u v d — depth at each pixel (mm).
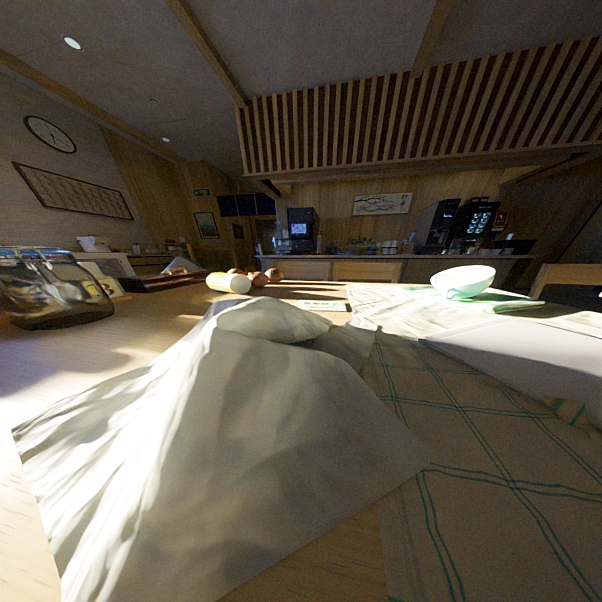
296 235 2428
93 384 147
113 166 2298
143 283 469
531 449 98
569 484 83
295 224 2360
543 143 1586
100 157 2171
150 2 1102
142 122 2108
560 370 152
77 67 1486
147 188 2711
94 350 199
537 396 127
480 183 2468
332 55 1398
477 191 2517
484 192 2509
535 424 111
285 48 1350
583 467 89
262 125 1884
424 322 278
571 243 2519
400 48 1351
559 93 1420
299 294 473
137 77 1571
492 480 84
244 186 3870
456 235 2303
